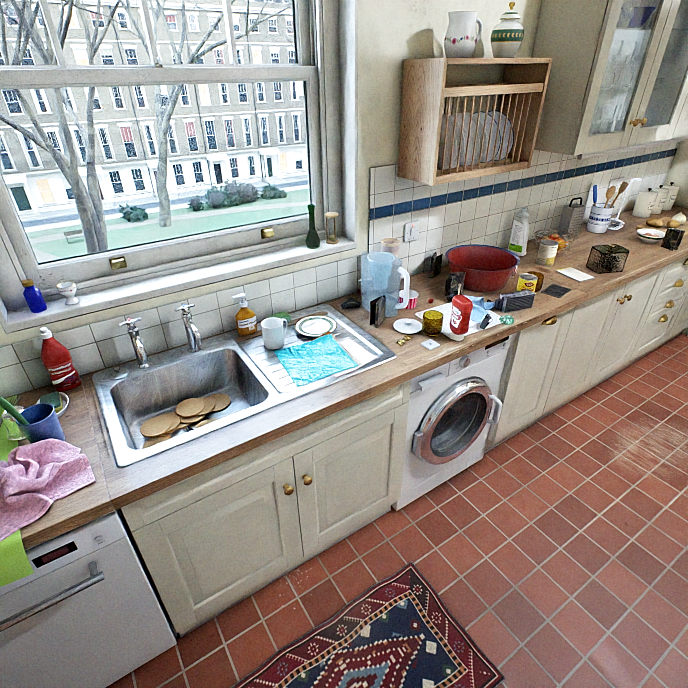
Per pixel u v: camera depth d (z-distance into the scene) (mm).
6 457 1182
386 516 2058
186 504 1261
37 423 1138
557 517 2045
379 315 1730
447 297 1930
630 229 2757
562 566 1846
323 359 1560
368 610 1696
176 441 1225
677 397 2770
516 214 2325
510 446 2428
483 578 1806
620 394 2801
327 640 1608
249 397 1612
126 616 1316
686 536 1957
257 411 1326
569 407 2699
